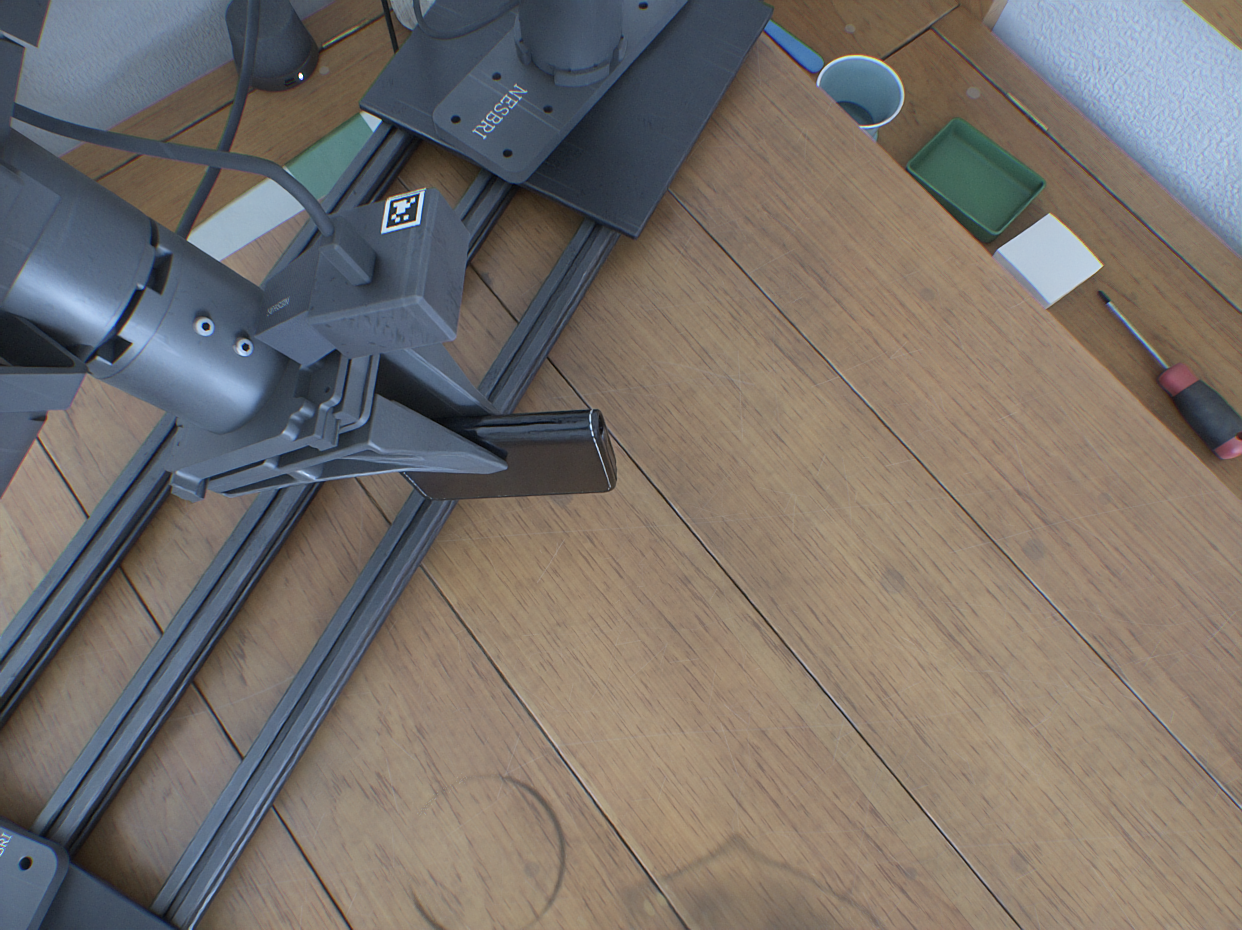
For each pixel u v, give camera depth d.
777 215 0.537
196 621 0.444
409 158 0.542
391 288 0.249
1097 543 0.478
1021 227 0.875
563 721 0.449
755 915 0.423
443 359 0.347
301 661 0.456
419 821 0.434
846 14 0.950
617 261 0.526
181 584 0.467
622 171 0.513
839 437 0.495
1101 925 0.423
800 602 0.468
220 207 0.873
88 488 0.482
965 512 0.485
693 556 0.474
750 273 0.525
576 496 0.483
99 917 0.396
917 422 0.498
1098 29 0.899
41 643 0.439
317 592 0.467
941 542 0.478
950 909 0.425
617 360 0.507
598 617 0.464
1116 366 0.832
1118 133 0.948
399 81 0.530
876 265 0.527
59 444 0.489
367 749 0.444
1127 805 0.439
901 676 0.457
